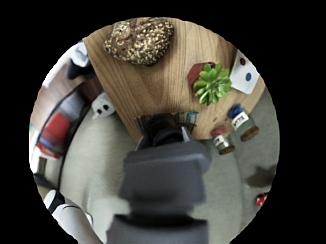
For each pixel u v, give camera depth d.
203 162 0.069
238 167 0.275
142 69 0.116
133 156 0.095
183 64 0.105
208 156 0.068
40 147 0.196
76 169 0.376
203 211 0.223
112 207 0.267
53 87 0.363
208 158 0.066
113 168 0.367
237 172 0.269
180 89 0.157
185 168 0.062
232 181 0.256
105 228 0.203
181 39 0.059
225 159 0.319
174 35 0.053
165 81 0.141
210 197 0.248
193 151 0.069
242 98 0.139
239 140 0.275
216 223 0.172
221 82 0.072
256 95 0.101
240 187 0.225
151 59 0.084
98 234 0.173
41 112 0.506
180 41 0.063
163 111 0.219
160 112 0.222
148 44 0.057
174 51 0.083
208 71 0.073
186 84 0.144
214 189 0.262
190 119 0.210
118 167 0.367
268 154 0.095
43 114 0.580
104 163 0.385
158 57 0.083
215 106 0.191
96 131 0.523
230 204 0.201
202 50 0.070
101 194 0.299
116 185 0.322
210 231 0.157
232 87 0.122
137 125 0.239
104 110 0.391
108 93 0.153
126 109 0.204
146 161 0.081
